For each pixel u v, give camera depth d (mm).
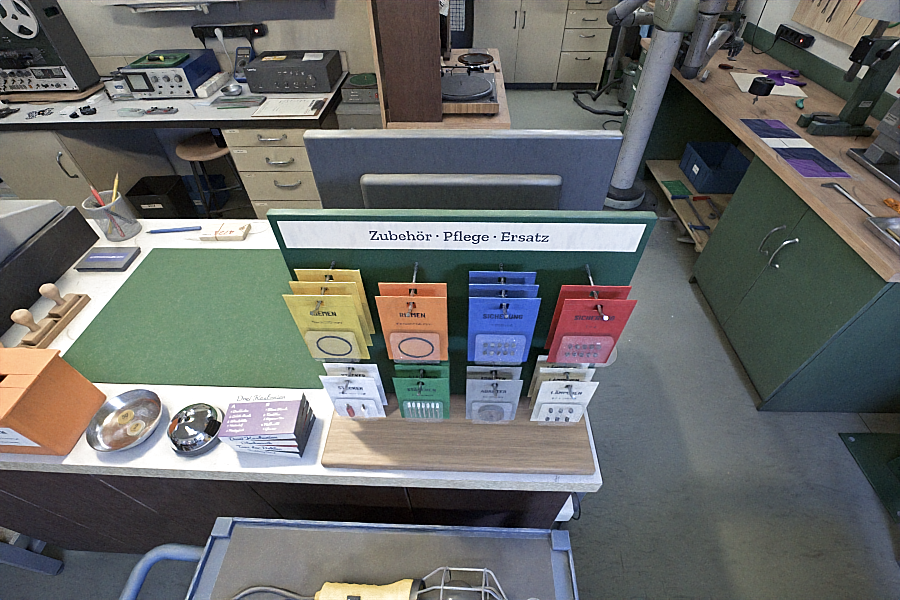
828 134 1685
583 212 411
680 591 1259
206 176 2486
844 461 1529
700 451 1569
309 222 423
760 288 1653
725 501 1440
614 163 537
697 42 1884
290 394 614
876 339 1319
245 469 603
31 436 568
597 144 519
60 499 863
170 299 851
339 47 2265
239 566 601
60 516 971
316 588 581
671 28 1953
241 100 2041
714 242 1968
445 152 534
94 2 1868
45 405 583
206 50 2176
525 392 653
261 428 576
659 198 2809
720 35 2026
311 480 616
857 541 1340
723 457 1551
